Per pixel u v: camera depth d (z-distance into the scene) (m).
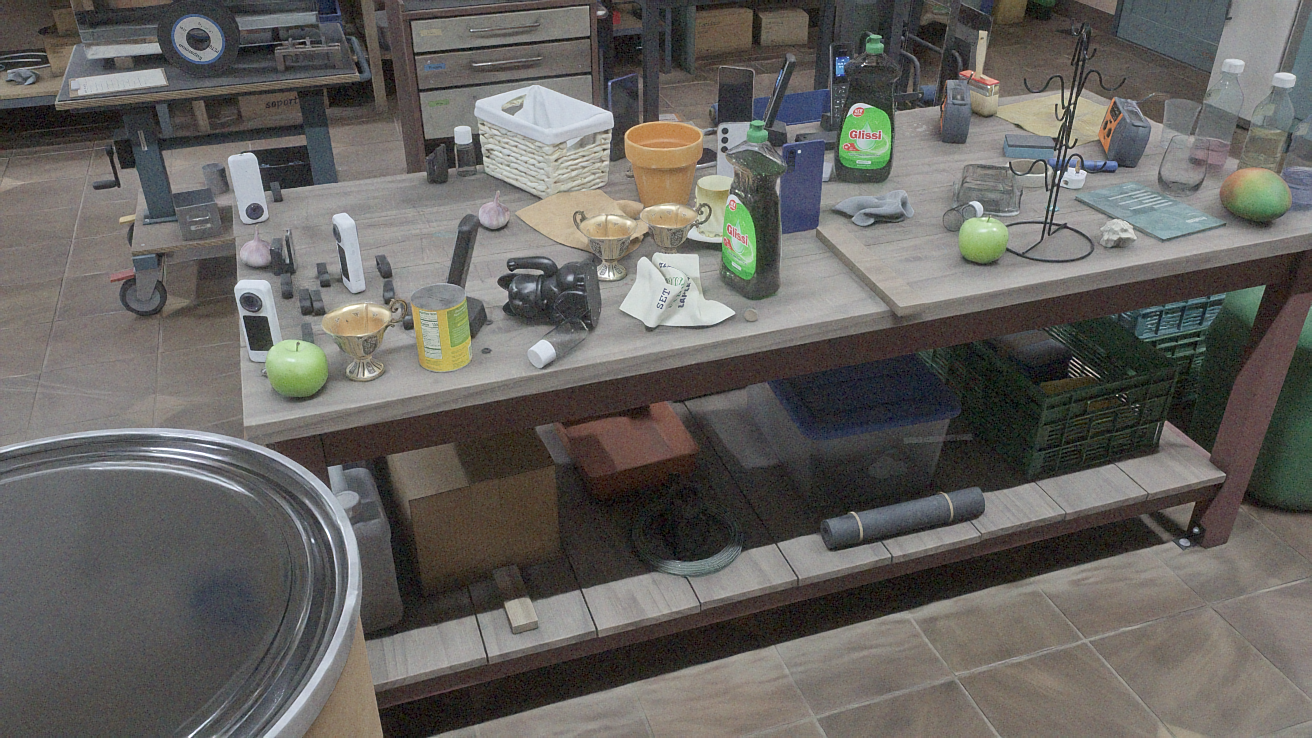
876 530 2.079
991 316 1.865
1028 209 2.035
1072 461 2.295
